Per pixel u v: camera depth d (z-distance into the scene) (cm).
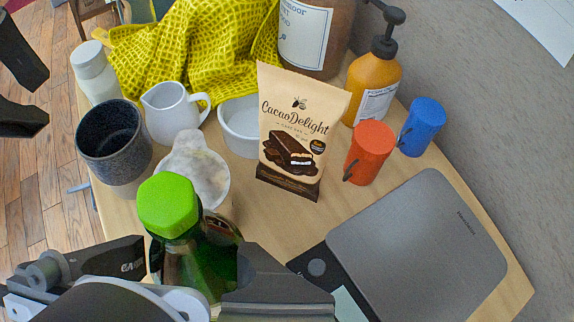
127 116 35.0
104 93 32.8
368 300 31.0
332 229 34.8
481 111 37.4
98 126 34.1
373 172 38.1
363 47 54.0
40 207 127.7
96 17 204.1
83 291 7.8
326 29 40.3
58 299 7.4
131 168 32.4
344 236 34.4
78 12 164.3
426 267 33.0
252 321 10.7
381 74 37.7
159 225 12.8
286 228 37.7
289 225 37.9
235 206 38.6
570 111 24.9
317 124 27.1
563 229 29.8
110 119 34.8
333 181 41.1
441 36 38.1
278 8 43.9
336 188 40.7
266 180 40.0
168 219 13.0
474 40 33.6
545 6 22.3
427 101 39.1
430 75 43.2
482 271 32.8
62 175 137.3
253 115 44.7
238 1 35.9
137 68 41.0
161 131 38.1
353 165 36.4
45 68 23.1
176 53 41.7
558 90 25.5
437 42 39.2
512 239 38.9
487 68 33.7
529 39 26.4
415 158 43.7
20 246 116.5
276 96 26.9
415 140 40.5
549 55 24.9
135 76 41.2
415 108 38.2
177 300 9.2
